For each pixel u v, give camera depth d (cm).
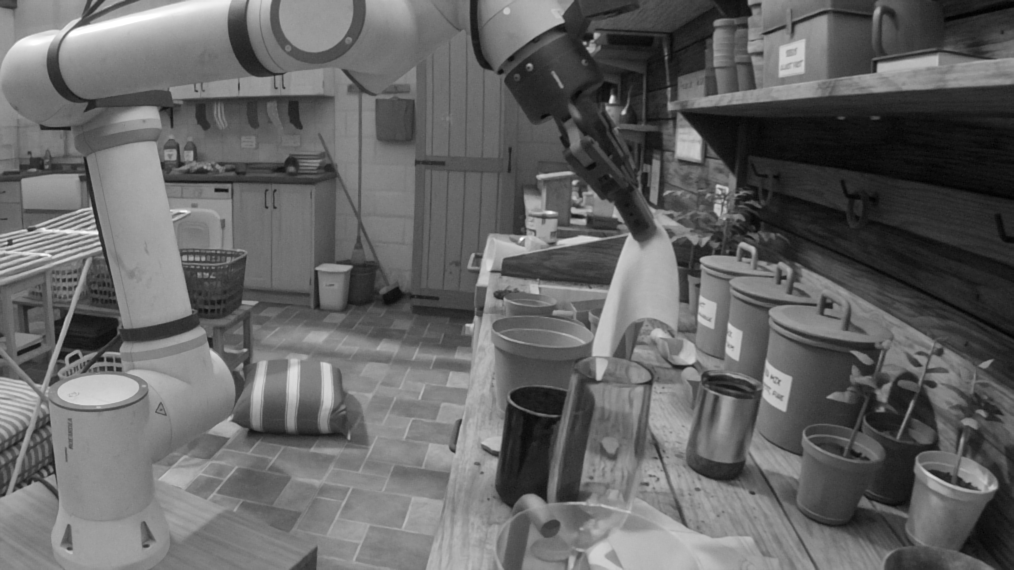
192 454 268.3
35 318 466.9
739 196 126.4
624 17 184.7
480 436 77.3
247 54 53.6
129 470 75.5
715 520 54.7
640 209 48.9
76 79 65.5
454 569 53.2
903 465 48.7
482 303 174.7
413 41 55.0
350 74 59.1
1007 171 43.5
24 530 86.0
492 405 85.8
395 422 290.3
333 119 494.7
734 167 127.1
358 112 486.7
